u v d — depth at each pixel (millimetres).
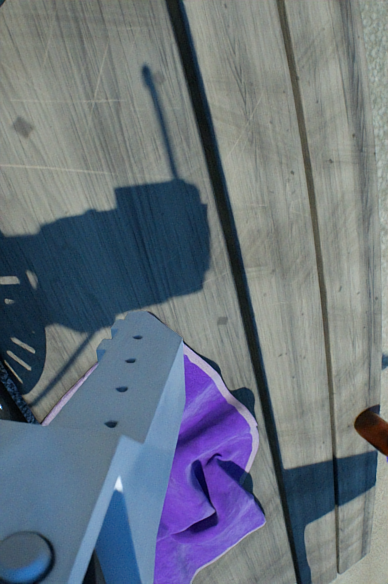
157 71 208
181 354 99
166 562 343
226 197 613
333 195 700
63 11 177
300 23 555
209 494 319
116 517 60
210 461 328
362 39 610
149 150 222
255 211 642
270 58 557
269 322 741
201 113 557
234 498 323
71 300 235
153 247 245
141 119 214
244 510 335
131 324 106
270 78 569
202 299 274
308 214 691
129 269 243
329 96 623
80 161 209
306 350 814
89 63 192
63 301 233
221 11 502
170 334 101
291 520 1059
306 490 1026
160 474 81
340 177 693
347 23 587
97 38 189
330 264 757
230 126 572
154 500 77
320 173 671
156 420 76
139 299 254
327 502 1108
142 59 202
